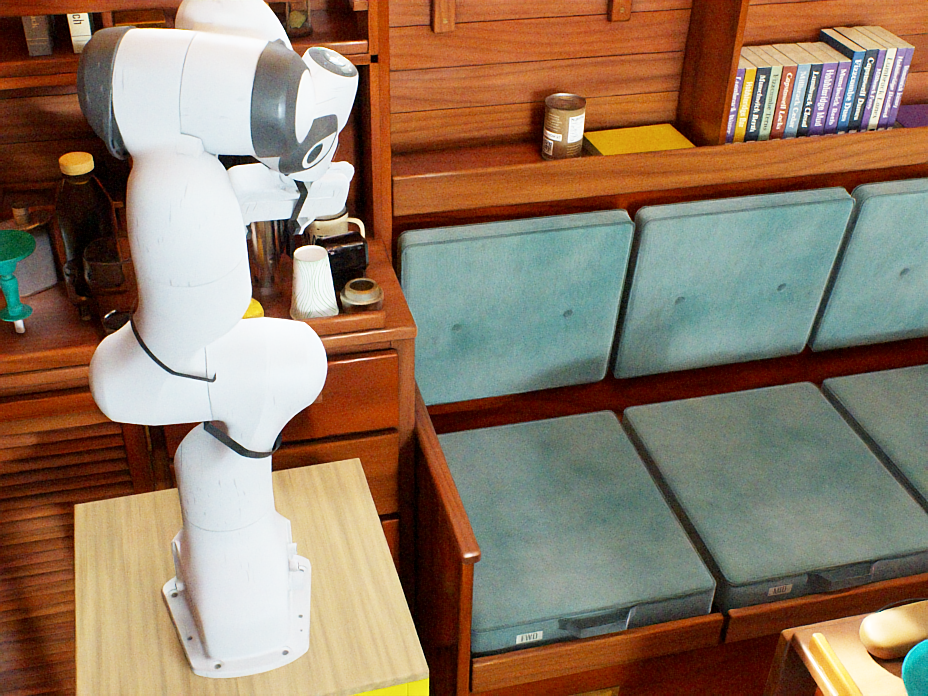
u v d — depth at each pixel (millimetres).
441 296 2103
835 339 2476
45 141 2010
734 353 2421
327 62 1423
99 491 1830
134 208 1002
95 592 1403
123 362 1159
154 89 989
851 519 2093
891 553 2031
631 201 2186
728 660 2066
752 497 2143
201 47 995
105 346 1183
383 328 1785
